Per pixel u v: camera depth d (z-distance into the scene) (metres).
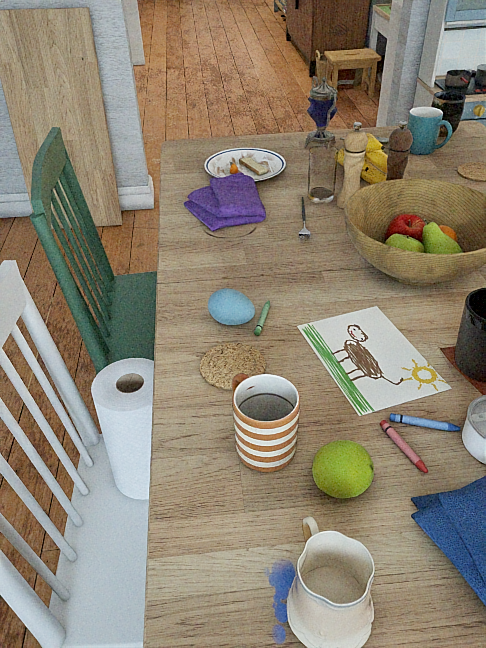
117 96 2.552
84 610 0.887
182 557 0.634
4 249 2.607
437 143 1.528
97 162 2.603
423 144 1.450
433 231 1.000
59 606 0.893
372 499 0.686
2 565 0.717
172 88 4.414
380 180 1.312
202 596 0.601
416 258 0.908
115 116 2.604
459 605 0.589
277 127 3.729
